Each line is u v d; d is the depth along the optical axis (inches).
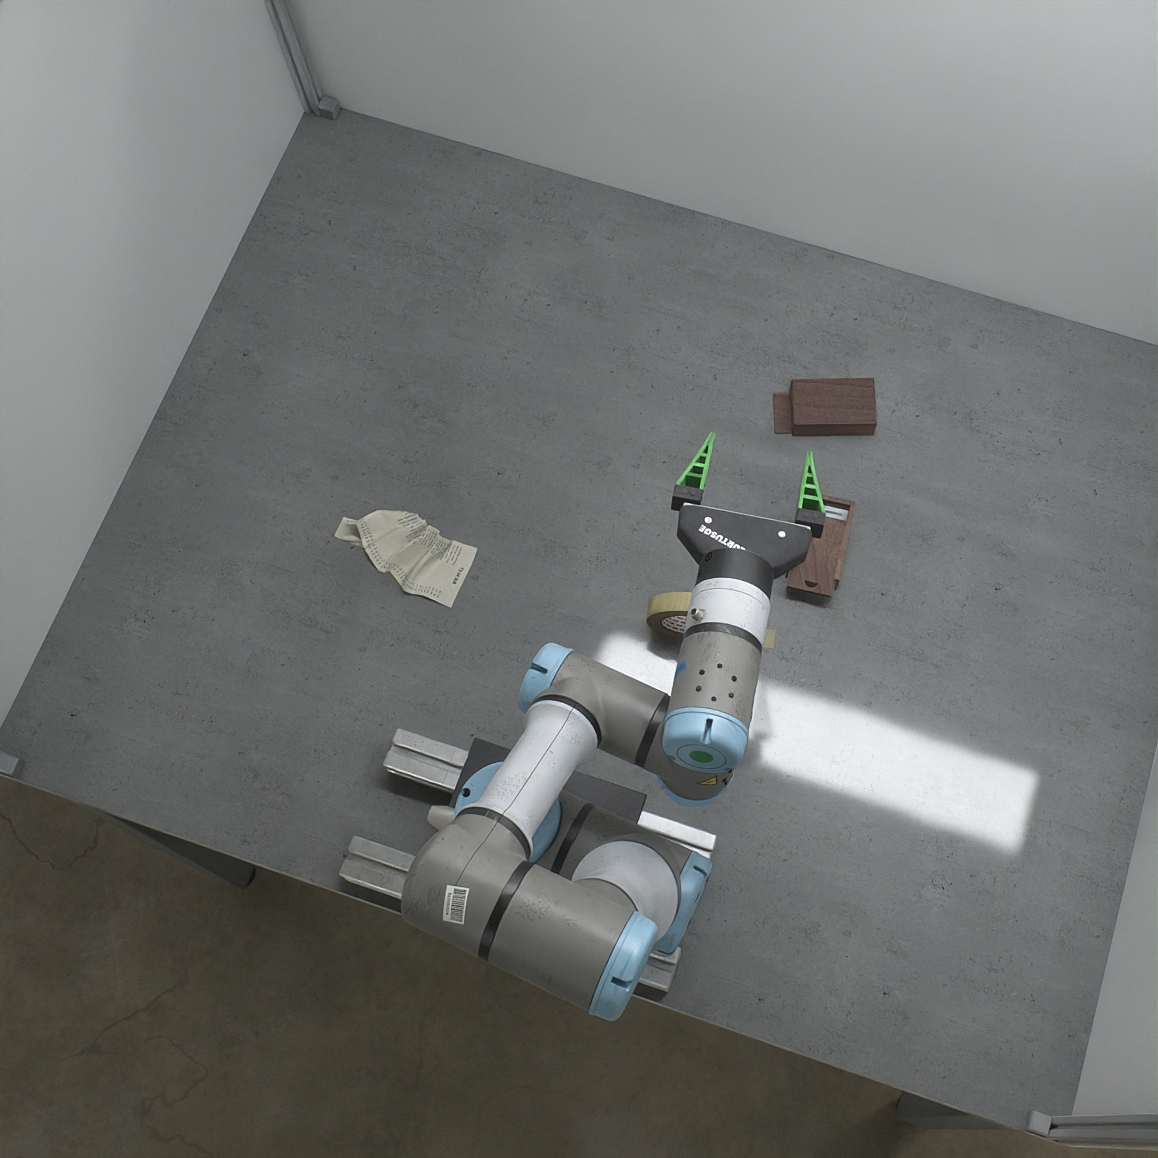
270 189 69.95
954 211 63.34
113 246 58.64
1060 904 59.23
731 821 60.27
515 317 67.78
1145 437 65.92
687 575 63.72
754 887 59.41
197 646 62.61
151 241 61.31
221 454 65.50
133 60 56.09
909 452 65.64
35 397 56.55
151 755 61.08
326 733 61.41
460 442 65.73
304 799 60.50
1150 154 56.30
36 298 54.66
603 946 40.78
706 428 65.99
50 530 60.49
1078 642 62.80
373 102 70.14
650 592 63.47
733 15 56.80
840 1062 57.24
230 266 68.59
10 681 61.03
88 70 53.52
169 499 64.79
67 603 63.21
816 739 61.39
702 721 43.78
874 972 58.35
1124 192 58.73
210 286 67.48
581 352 67.20
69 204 54.89
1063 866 59.72
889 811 60.43
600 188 70.03
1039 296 66.93
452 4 61.66
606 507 64.74
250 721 61.56
